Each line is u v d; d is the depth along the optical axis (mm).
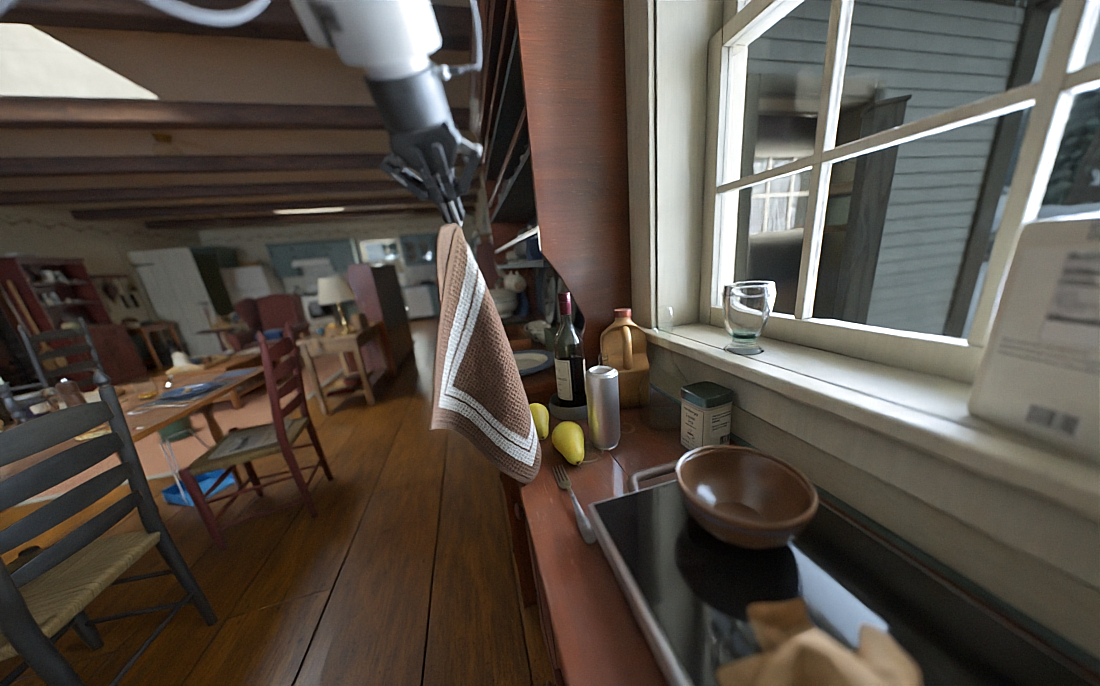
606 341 860
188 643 1200
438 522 1671
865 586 332
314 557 1524
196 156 3538
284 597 1342
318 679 1054
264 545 1623
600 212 923
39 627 811
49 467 833
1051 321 297
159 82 2286
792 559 367
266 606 1311
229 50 2045
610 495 557
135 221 6132
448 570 1395
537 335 1420
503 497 1803
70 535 871
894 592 324
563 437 652
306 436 2741
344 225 8283
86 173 3388
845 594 327
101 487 944
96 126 2501
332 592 1345
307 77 2384
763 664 251
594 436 683
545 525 506
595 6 793
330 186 4923
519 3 750
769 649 268
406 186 426
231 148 3455
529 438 579
